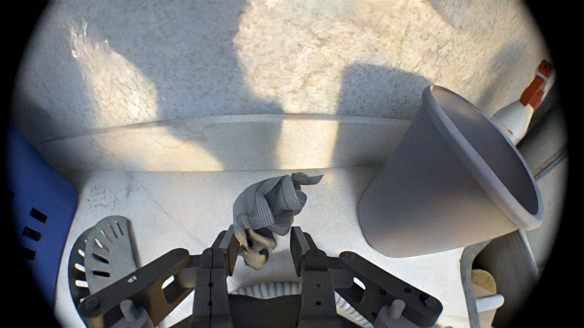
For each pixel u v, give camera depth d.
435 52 0.109
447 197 0.066
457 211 0.060
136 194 0.177
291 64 0.127
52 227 0.076
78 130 0.130
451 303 0.096
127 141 0.151
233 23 0.095
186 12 0.080
